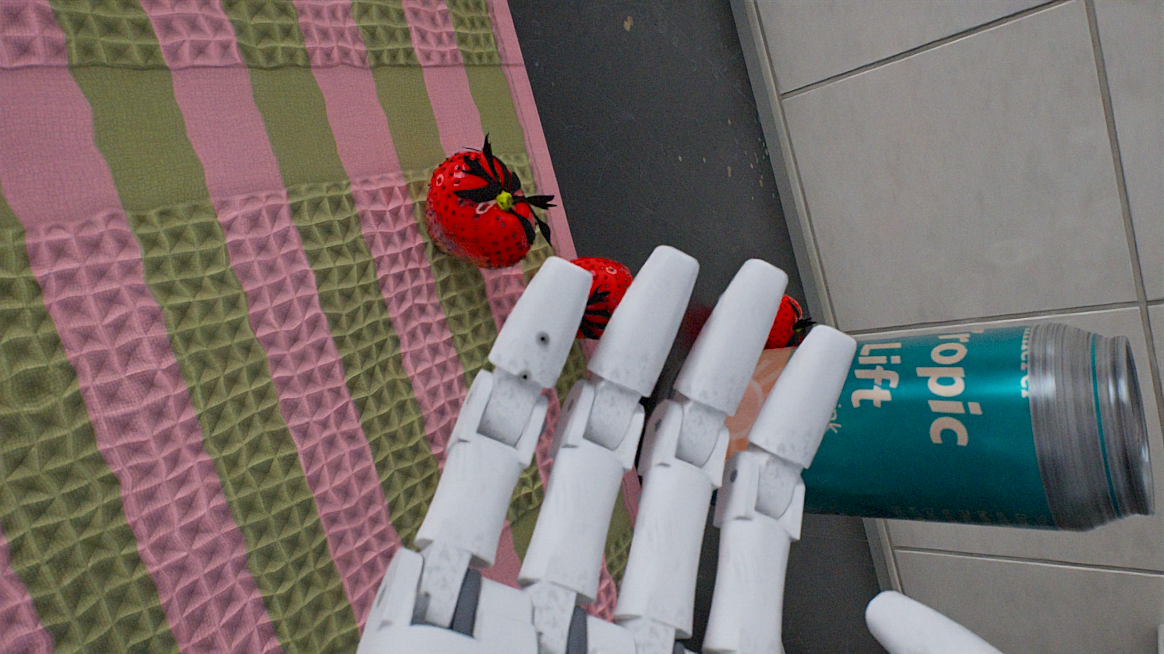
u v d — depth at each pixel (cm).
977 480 21.3
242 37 18.6
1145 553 38.3
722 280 37.0
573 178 28.8
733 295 14.6
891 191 40.4
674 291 13.9
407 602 10.6
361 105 21.2
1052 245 36.5
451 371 22.4
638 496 14.3
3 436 13.9
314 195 19.6
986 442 20.9
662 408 15.1
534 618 11.6
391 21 22.4
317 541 18.4
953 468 21.6
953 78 36.8
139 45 16.7
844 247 43.1
